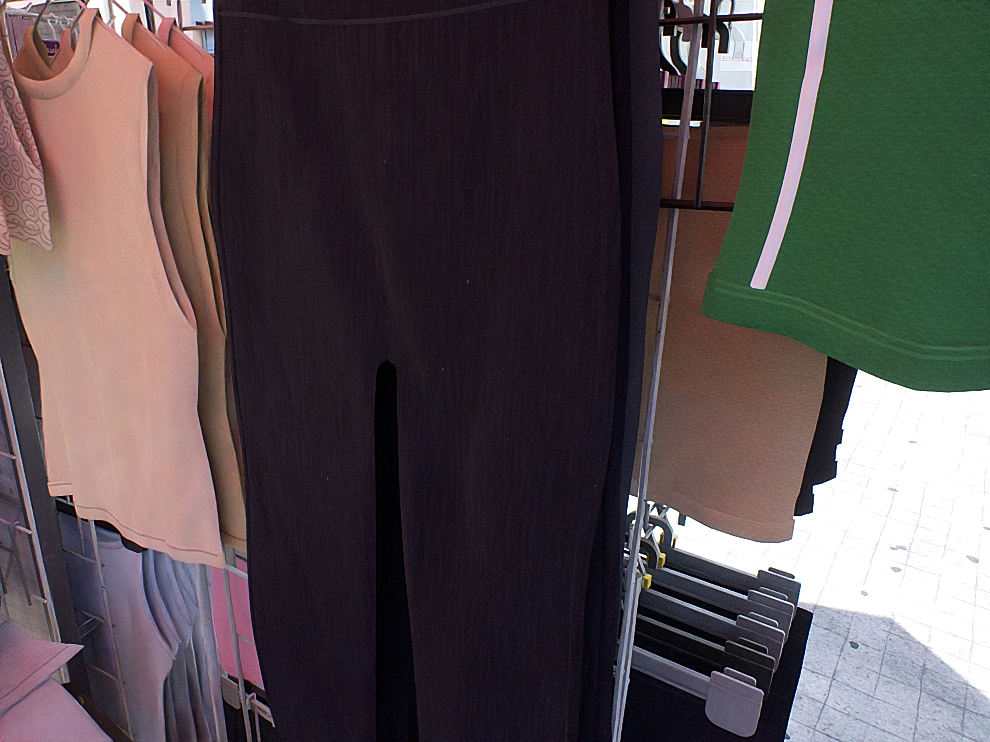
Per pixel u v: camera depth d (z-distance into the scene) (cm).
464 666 47.2
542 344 38.2
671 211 43.0
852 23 28.8
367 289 44.2
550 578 42.6
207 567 110.4
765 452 47.4
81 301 61.5
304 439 50.6
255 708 93.0
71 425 68.6
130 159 52.5
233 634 87.8
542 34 33.9
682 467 51.7
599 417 38.0
